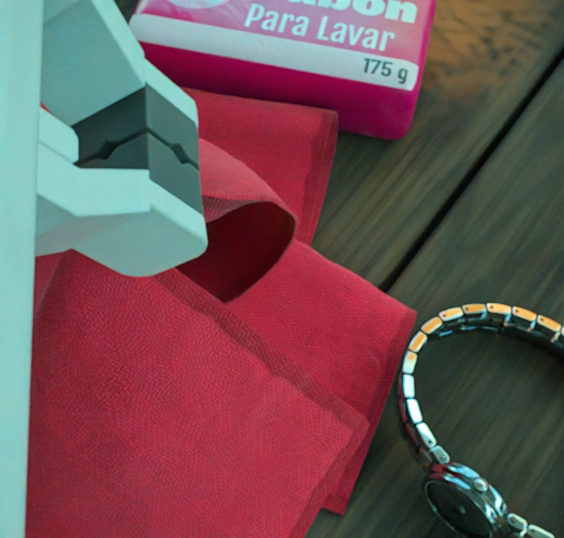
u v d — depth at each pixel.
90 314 0.158
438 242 0.276
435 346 0.258
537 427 0.246
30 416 0.171
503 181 0.289
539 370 0.255
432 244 0.276
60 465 0.174
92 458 0.172
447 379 0.253
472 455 0.242
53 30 0.138
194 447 0.177
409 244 0.278
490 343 0.259
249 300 0.256
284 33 0.278
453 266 0.272
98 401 0.166
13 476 0.078
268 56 0.274
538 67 0.315
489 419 0.247
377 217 0.281
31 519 0.184
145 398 0.167
